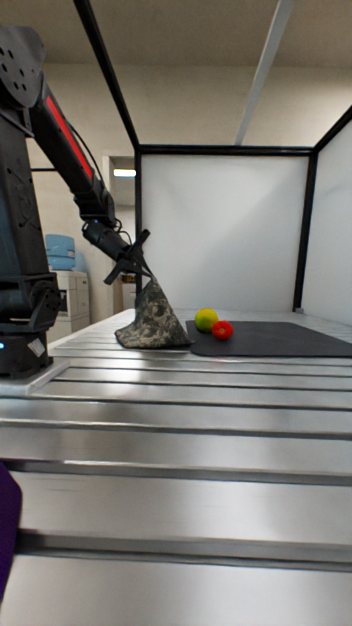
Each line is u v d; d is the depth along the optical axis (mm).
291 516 120
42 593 88
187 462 154
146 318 442
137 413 209
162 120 1748
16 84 210
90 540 109
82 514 118
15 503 118
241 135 861
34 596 87
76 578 92
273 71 1681
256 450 167
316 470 150
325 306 845
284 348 427
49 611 83
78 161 345
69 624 80
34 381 244
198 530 112
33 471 153
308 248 978
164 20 1398
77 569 95
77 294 1752
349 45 1515
